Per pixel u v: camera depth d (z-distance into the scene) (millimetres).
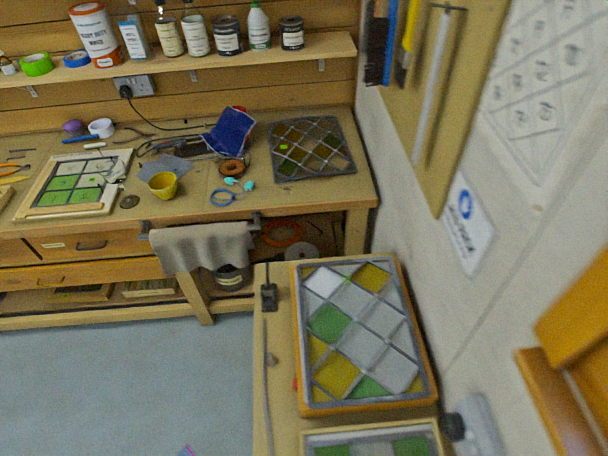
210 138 1502
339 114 1675
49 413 1710
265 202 1315
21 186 1442
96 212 1296
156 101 1636
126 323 2014
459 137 641
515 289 540
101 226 1300
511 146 517
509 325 564
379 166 1329
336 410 850
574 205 409
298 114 1691
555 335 438
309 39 1427
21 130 1685
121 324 2011
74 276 1558
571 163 406
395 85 987
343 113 1679
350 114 1671
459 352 764
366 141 1515
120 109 1650
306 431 844
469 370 719
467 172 661
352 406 835
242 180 1400
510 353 567
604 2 342
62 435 1644
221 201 1329
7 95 1555
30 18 1344
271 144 1534
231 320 2000
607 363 384
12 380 1822
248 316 2012
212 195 1352
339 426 868
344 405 822
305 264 1088
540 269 479
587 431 403
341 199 1308
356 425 848
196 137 1504
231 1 1362
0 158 1579
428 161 799
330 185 1359
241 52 1361
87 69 1350
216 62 1331
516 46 483
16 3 1304
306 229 2165
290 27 1290
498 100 539
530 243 496
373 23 848
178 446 1599
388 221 1268
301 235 2104
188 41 1312
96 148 1590
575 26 381
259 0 1367
